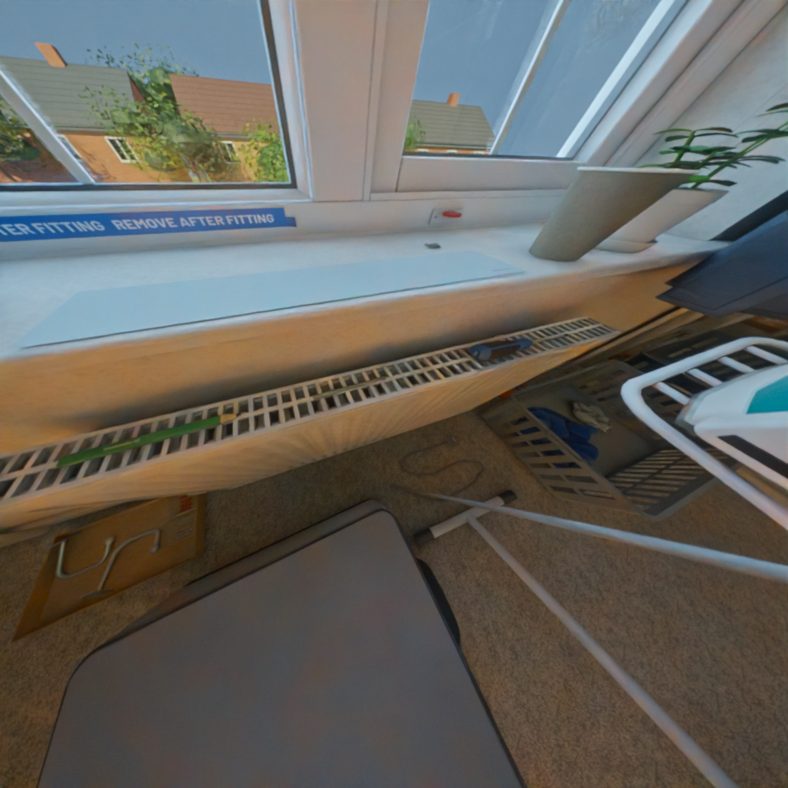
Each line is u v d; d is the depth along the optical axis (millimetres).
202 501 665
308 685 318
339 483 725
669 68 295
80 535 613
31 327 149
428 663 336
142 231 260
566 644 490
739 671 468
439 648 346
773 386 126
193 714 301
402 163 295
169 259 250
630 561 595
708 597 548
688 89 314
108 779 269
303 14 173
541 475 752
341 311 179
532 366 377
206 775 271
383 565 415
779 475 98
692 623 516
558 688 449
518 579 565
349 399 255
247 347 230
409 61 219
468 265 249
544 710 431
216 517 651
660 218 260
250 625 359
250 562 485
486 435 862
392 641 350
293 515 658
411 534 630
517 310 364
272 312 169
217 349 218
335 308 177
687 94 319
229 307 170
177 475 277
